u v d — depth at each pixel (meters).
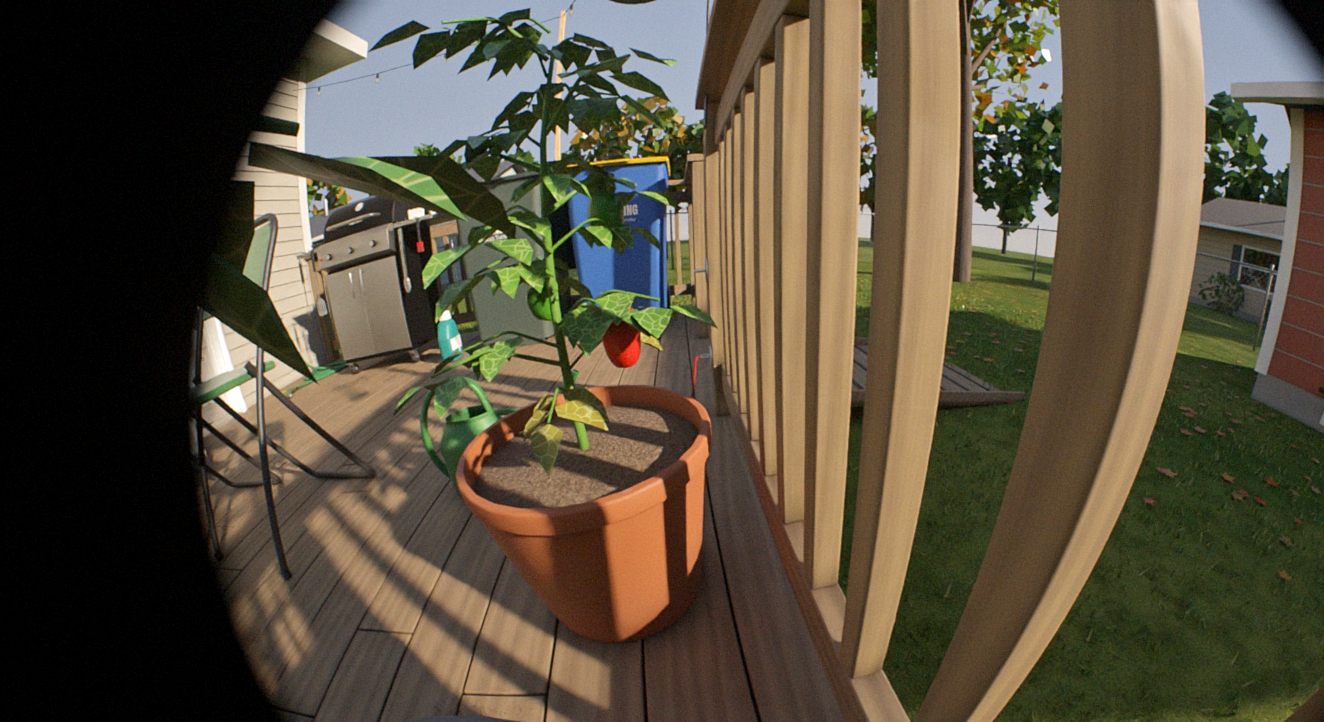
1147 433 0.103
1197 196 0.073
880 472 0.241
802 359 0.467
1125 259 0.081
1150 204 0.071
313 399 1.335
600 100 0.354
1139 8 0.051
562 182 0.335
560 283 0.563
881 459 0.238
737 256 0.751
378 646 0.389
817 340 0.330
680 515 0.495
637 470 0.501
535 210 1.819
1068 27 0.072
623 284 2.167
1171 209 0.072
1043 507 0.119
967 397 1.693
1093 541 0.117
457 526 0.706
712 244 1.065
